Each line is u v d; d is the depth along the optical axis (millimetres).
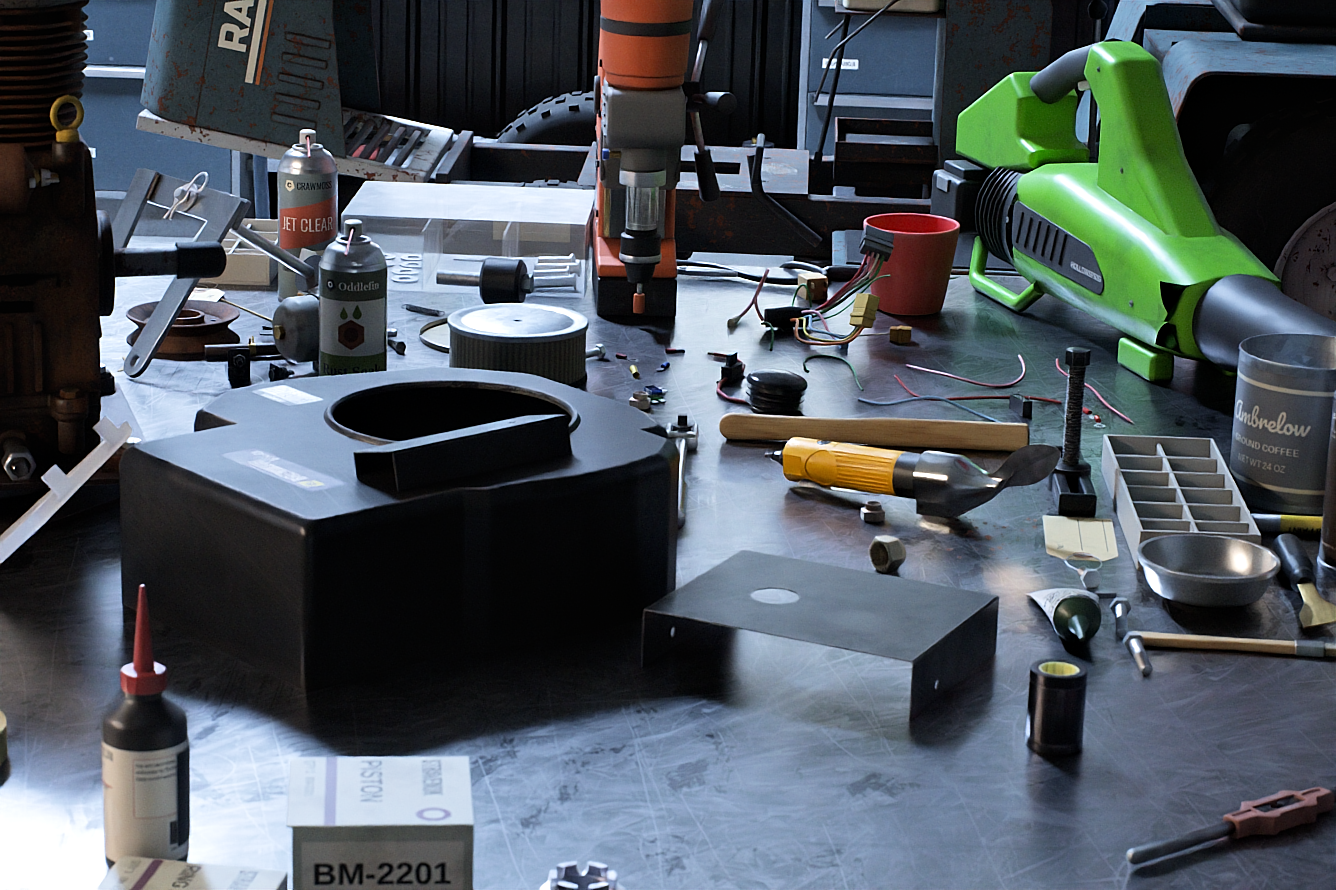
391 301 3412
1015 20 4761
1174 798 2111
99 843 1983
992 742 2200
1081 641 2399
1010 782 2129
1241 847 2034
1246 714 2269
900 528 2676
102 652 2320
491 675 2298
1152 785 2132
